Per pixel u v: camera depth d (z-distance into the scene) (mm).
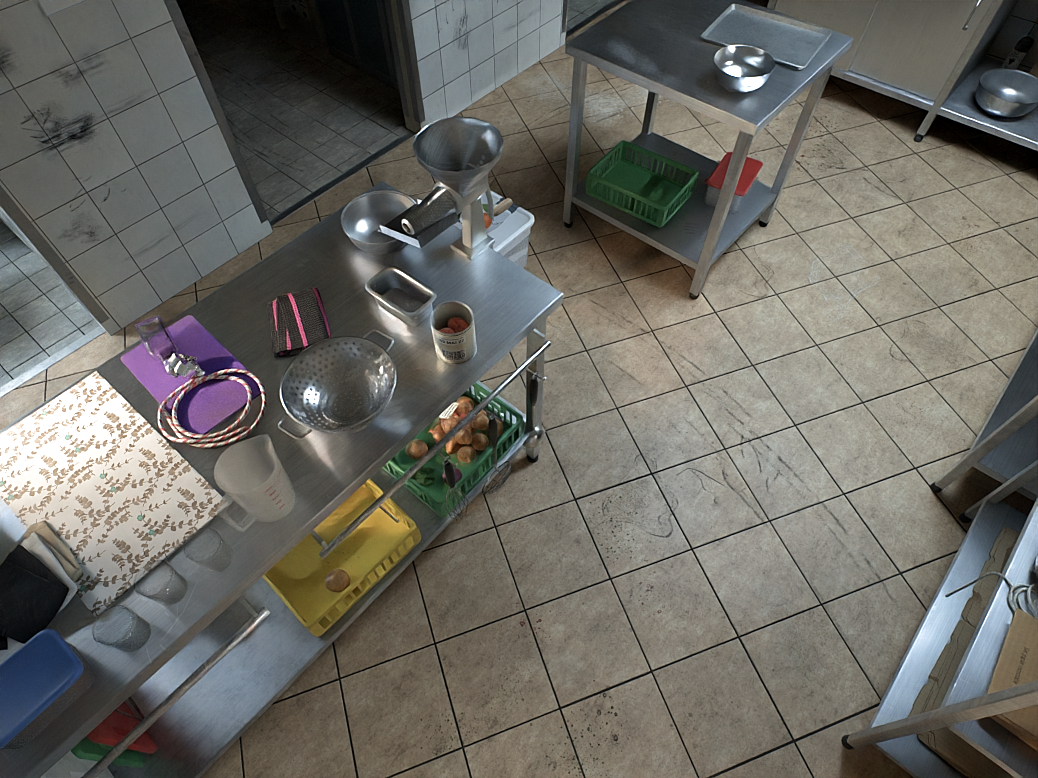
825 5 3337
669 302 2840
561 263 2984
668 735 1892
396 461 2134
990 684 1436
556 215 3170
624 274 2940
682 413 2515
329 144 3515
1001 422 2197
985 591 1939
